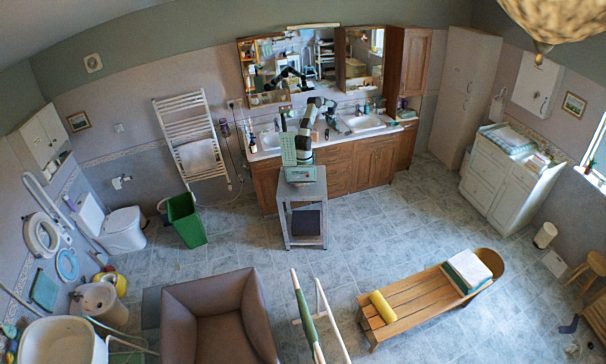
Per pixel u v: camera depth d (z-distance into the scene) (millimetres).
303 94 2708
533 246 2239
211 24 2016
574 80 1574
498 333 1642
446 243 2469
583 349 1216
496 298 1897
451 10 2477
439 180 3252
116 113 2187
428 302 1584
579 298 1611
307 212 2647
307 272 2373
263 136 2674
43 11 412
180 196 2617
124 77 2018
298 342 1852
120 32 1770
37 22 486
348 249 2546
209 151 2665
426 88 3090
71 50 1663
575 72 1535
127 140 2394
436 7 2422
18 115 1409
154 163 2659
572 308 1566
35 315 1184
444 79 2994
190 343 1345
